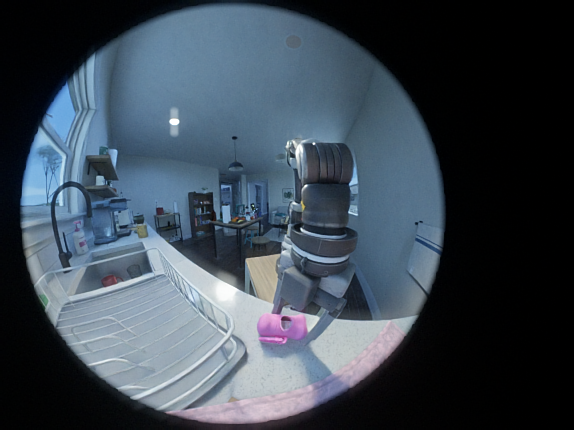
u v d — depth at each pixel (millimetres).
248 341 96
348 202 55
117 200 509
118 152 1342
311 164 66
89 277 165
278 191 4519
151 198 2232
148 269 523
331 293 52
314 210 73
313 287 59
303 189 84
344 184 59
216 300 193
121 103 430
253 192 6234
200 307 170
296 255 83
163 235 2520
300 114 986
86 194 175
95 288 172
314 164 65
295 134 1538
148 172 2091
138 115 748
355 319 296
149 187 2164
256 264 551
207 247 2499
